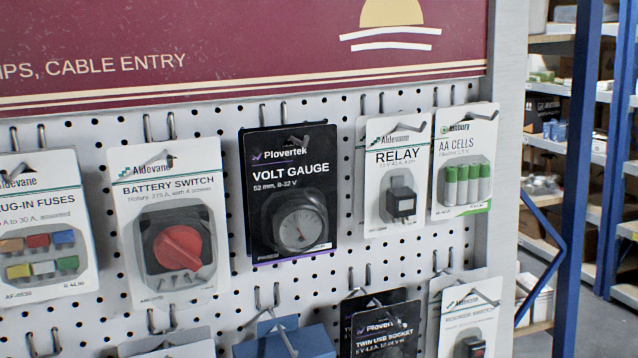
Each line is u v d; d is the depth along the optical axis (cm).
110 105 55.2
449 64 67.0
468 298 70.1
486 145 67.9
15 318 58.9
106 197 59.0
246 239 62.8
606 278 354.1
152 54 55.4
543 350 309.7
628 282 355.9
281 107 63.1
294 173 58.1
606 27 327.8
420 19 64.3
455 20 65.9
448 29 65.8
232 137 62.0
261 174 56.9
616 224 340.6
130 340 63.8
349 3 60.9
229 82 58.6
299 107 63.8
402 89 67.8
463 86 70.6
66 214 53.2
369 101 66.7
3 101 51.9
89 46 53.3
